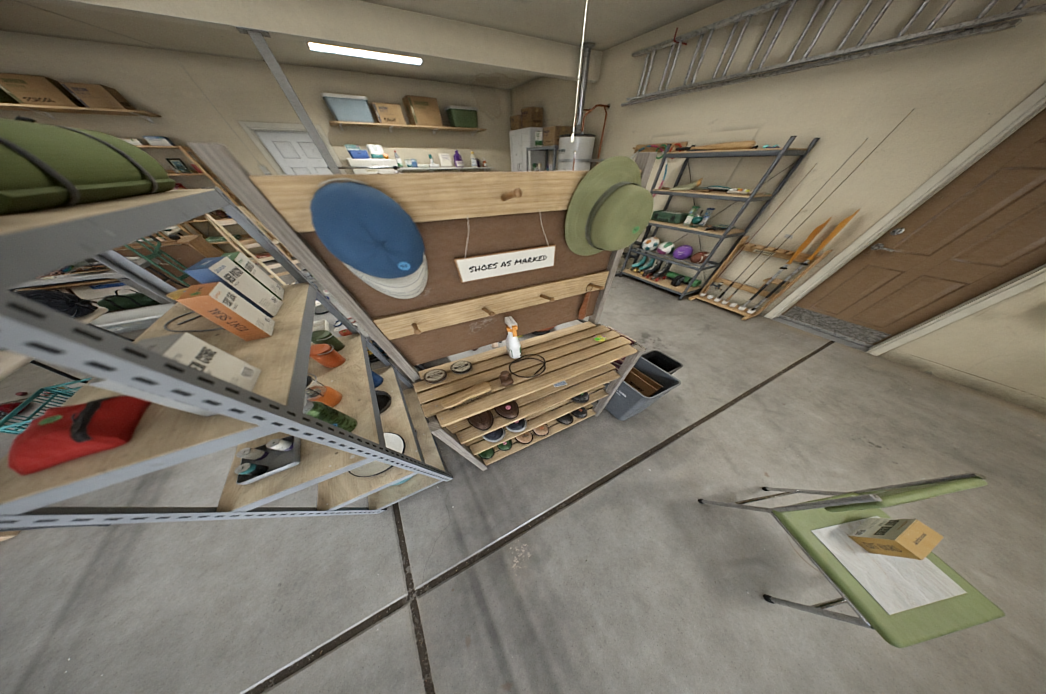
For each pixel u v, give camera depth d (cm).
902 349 199.9
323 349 91.9
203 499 123.2
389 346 67.2
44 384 188.6
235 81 296.5
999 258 155.7
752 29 184.3
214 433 40.1
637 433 152.6
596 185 55.2
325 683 79.3
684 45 217.9
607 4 192.5
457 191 46.1
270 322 66.4
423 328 68.3
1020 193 142.1
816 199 198.8
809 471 133.4
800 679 79.7
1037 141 132.5
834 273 217.1
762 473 132.7
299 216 38.9
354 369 97.9
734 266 269.1
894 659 82.8
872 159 169.7
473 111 390.2
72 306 140.0
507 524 114.2
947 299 177.6
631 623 89.5
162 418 42.6
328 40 193.9
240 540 109.7
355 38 198.0
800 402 172.0
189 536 110.9
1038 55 119.7
